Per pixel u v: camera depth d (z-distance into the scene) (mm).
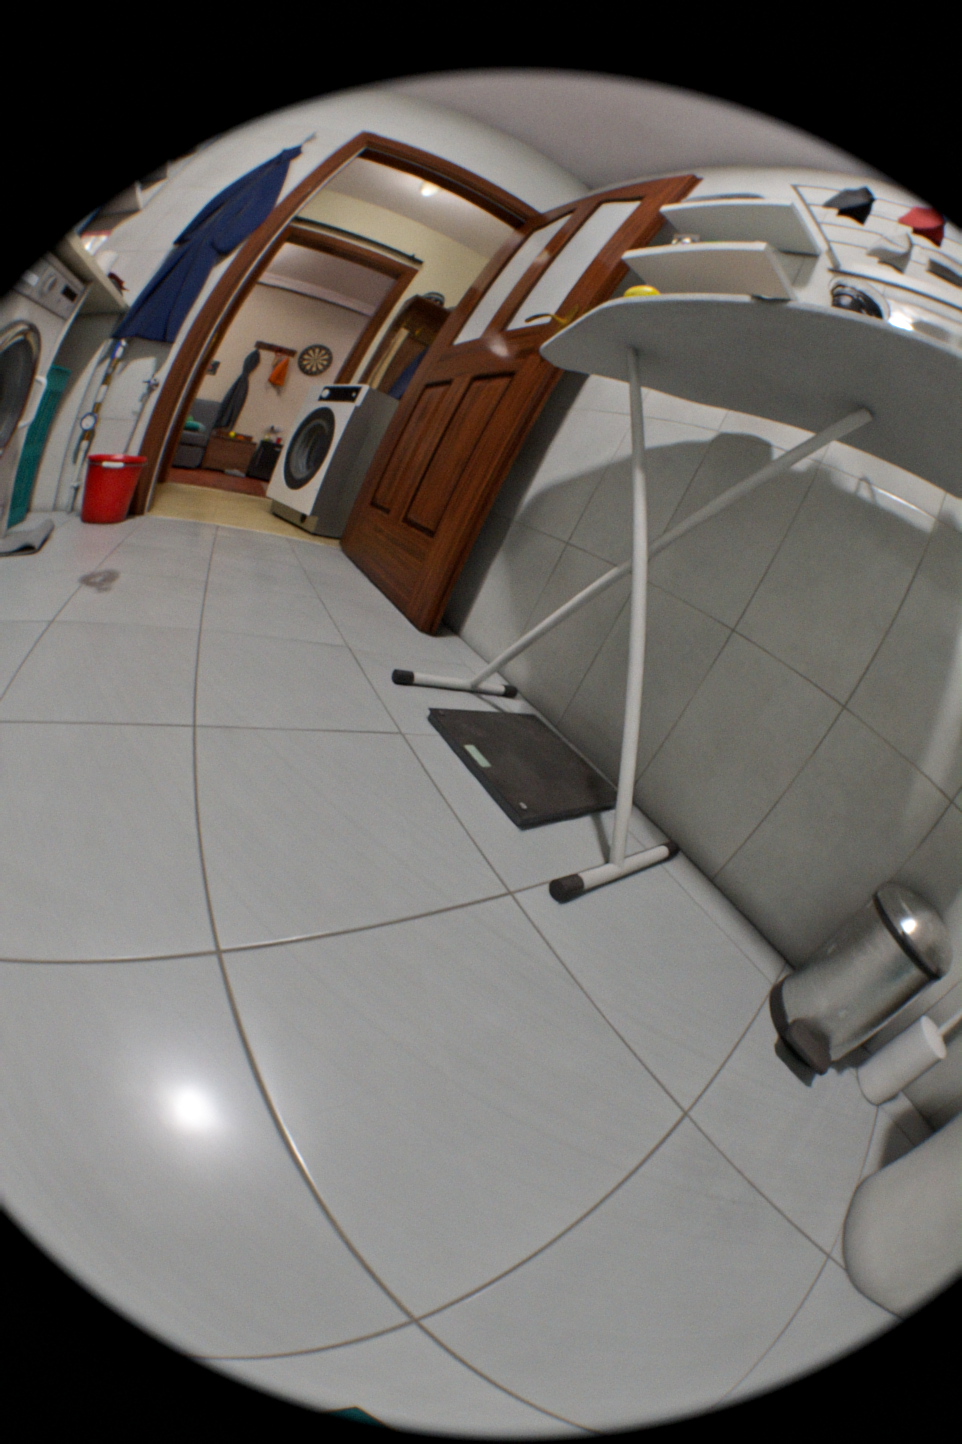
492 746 747
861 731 546
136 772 358
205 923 288
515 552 1139
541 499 1065
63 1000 149
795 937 608
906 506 434
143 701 443
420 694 850
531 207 810
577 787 762
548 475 1045
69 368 407
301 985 293
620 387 850
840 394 340
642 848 733
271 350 2926
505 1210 190
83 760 318
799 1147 280
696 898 669
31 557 511
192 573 854
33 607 416
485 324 1061
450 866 498
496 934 440
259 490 2885
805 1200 207
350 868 425
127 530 918
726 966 545
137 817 320
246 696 574
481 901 475
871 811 530
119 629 526
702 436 712
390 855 468
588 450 941
